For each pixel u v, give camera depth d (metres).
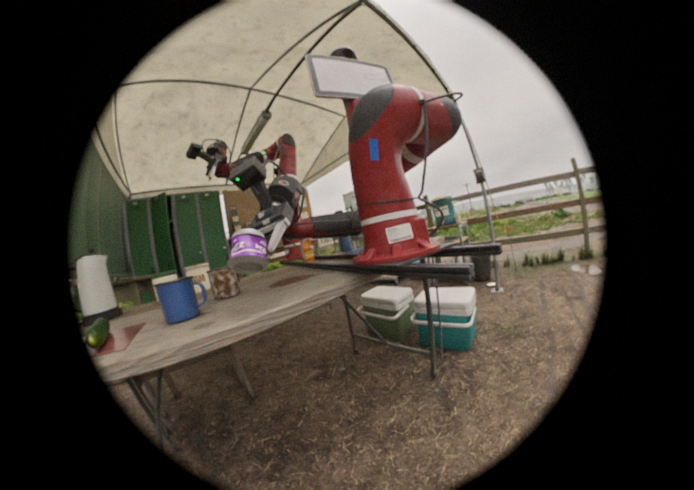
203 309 0.366
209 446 0.514
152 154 1.527
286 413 0.783
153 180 1.829
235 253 0.263
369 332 1.536
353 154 0.373
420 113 0.320
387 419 0.655
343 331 1.657
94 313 0.283
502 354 0.777
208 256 2.031
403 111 0.313
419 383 0.829
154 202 1.607
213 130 1.786
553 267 1.446
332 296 0.373
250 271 0.300
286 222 0.350
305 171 3.381
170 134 1.483
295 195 0.481
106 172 0.962
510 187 1.899
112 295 0.376
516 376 0.586
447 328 1.016
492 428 0.405
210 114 1.591
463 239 2.054
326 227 0.634
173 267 1.645
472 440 0.401
